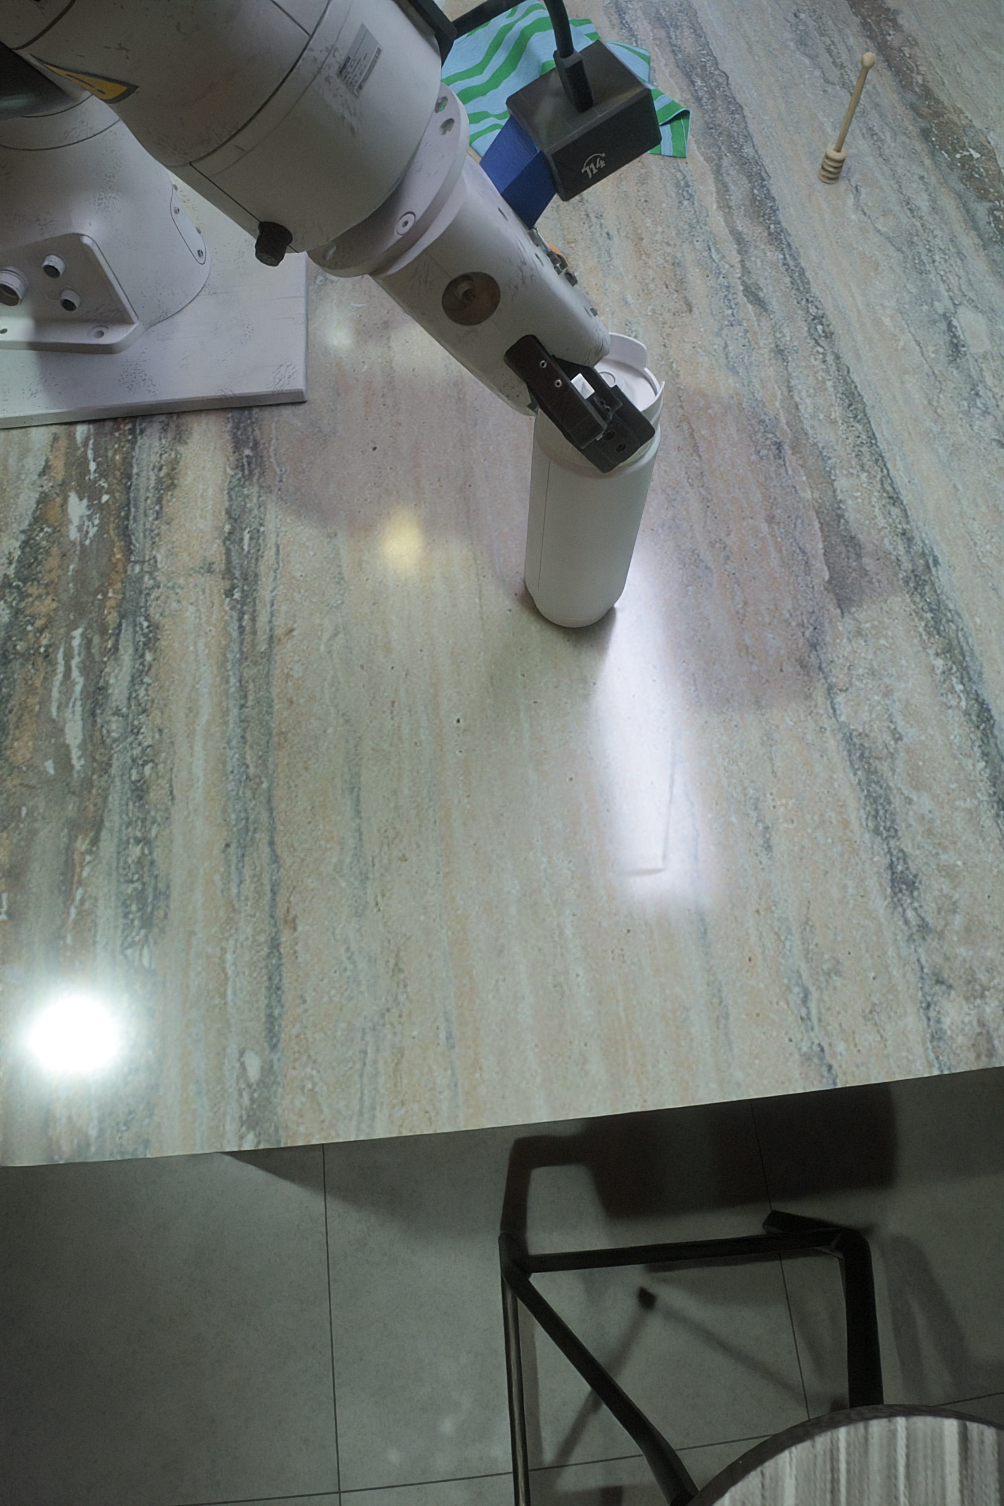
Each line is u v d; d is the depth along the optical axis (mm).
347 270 305
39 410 650
